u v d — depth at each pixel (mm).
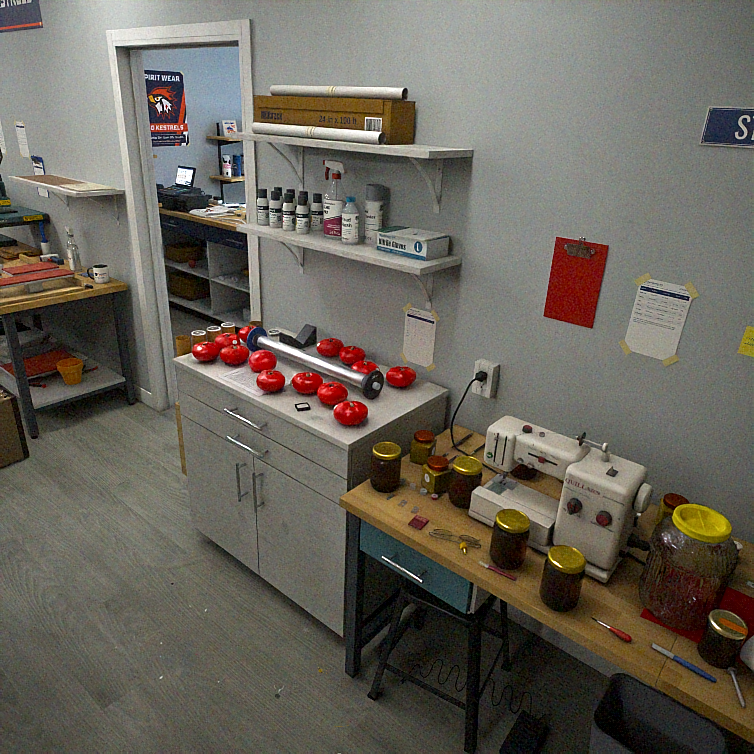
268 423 2029
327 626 2253
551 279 1811
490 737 1880
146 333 3544
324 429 1856
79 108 3312
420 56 1881
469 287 2013
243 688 1999
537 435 1557
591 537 1460
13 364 3192
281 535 2185
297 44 2186
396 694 2004
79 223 3714
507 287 1921
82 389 3538
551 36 1614
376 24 1950
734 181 1441
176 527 2737
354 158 2169
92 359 3948
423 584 1648
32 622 2211
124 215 3335
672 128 1493
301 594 2215
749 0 1325
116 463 3194
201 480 2463
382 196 2076
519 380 1993
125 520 2767
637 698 1727
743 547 1624
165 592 2374
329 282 2439
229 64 5607
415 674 2078
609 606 1405
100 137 3258
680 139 1489
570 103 1632
